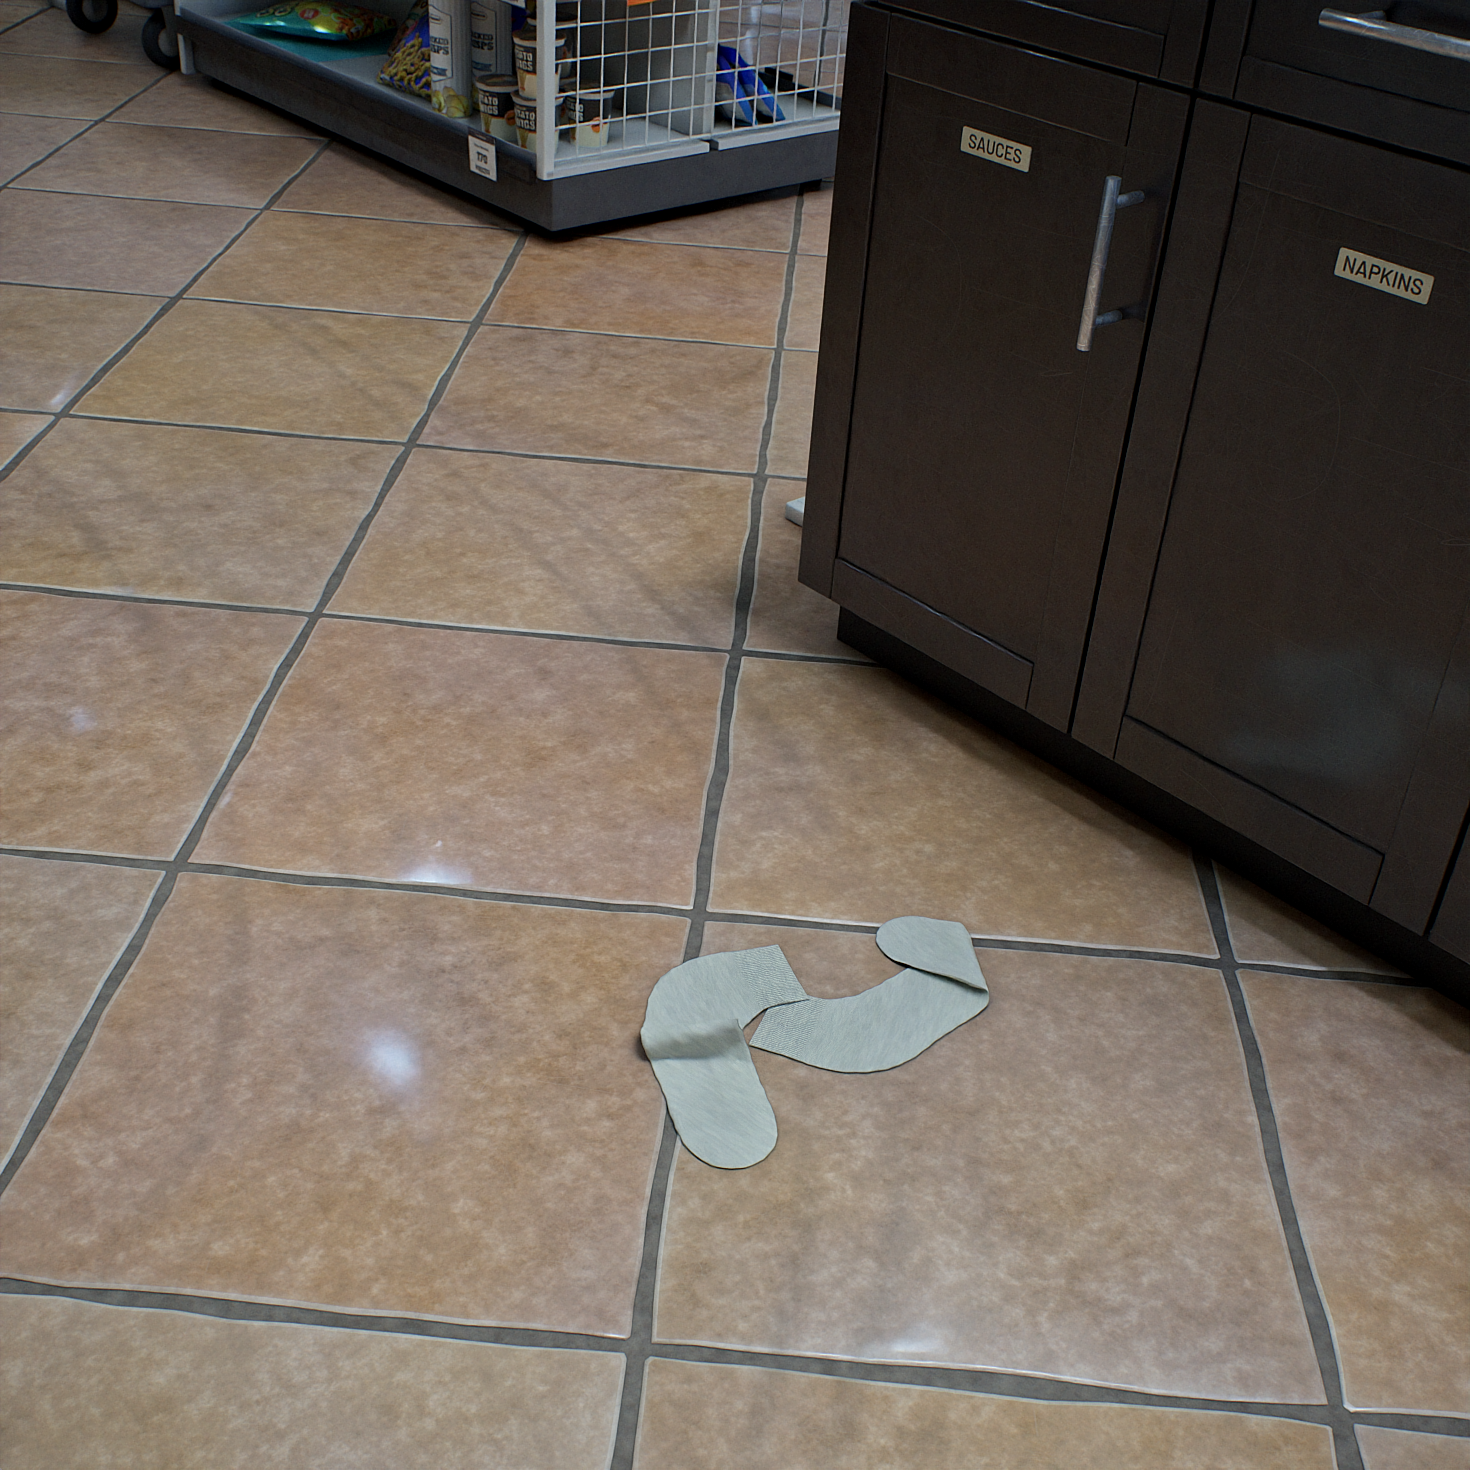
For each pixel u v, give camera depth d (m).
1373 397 1.309
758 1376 1.144
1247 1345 1.189
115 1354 1.128
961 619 1.707
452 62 3.065
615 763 1.716
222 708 1.753
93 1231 1.208
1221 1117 1.367
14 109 3.466
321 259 2.859
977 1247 1.245
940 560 1.702
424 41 3.212
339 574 1.998
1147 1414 1.139
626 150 2.992
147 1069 1.337
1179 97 1.343
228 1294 1.172
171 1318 1.153
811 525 1.819
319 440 2.286
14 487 2.122
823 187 3.371
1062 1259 1.240
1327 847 1.468
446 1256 1.209
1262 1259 1.252
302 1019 1.393
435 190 3.202
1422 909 1.419
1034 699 1.663
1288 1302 1.221
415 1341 1.150
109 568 1.973
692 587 2.021
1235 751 1.512
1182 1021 1.456
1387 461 1.317
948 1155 1.316
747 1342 1.166
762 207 3.241
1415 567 1.329
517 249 2.966
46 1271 1.178
